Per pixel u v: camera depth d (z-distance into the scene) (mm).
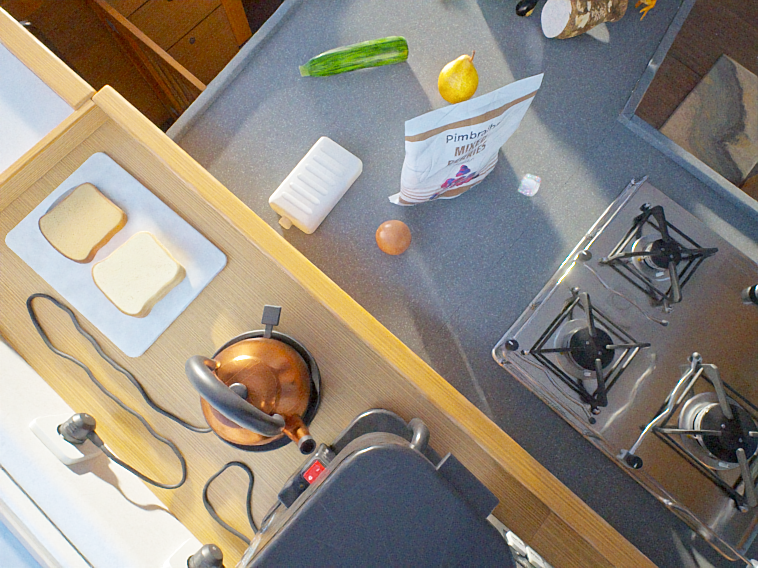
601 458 646
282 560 318
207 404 513
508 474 593
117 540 468
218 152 743
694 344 678
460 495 331
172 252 644
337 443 559
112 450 592
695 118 1801
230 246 656
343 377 617
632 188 731
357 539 321
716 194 740
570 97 776
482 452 599
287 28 798
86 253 629
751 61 1871
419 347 678
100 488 513
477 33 802
